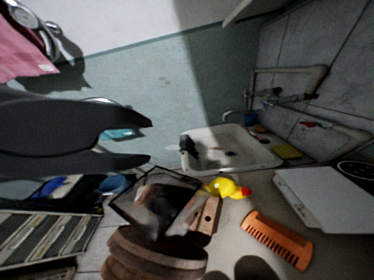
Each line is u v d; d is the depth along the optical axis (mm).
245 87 609
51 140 62
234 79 571
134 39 427
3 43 349
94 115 81
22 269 795
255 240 215
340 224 166
